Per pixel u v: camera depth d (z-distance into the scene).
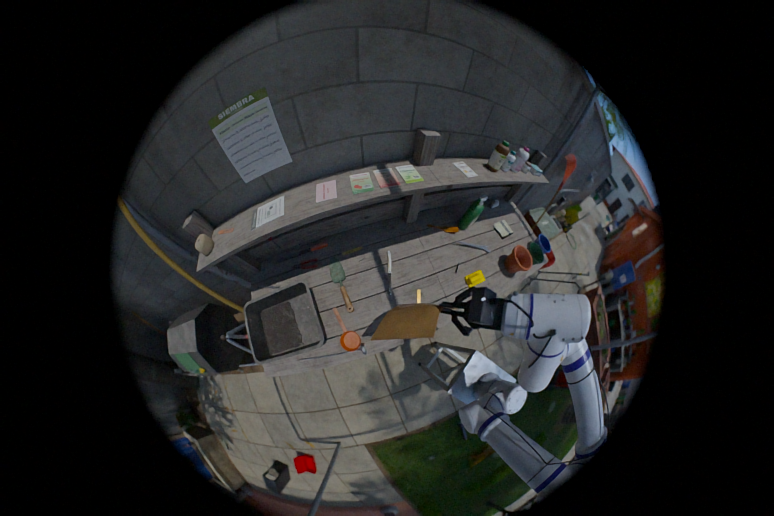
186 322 0.473
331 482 0.703
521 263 0.837
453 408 1.221
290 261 0.846
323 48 0.132
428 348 1.476
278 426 0.999
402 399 1.272
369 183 0.521
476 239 0.954
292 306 0.751
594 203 3.911
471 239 0.951
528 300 0.238
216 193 0.357
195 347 0.433
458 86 0.313
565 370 0.199
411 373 1.379
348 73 0.234
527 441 0.192
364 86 0.288
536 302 0.222
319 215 0.479
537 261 0.836
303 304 0.759
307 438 0.995
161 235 0.212
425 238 0.934
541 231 1.640
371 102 0.348
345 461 0.908
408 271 0.854
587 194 2.263
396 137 0.505
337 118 0.368
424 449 1.014
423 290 0.820
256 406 1.055
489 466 0.759
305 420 1.095
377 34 0.121
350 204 0.490
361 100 0.333
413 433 1.114
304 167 0.490
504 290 0.834
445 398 1.272
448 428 1.121
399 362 1.418
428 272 0.857
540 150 0.652
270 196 0.502
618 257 1.263
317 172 0.535
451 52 0.178
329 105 0.316
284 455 0.807
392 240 0.919
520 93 0.283
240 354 0.814
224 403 0.932
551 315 0.187
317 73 0.203
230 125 0.201
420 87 0.319
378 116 0.404
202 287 0.414
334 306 0.770
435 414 1.201
